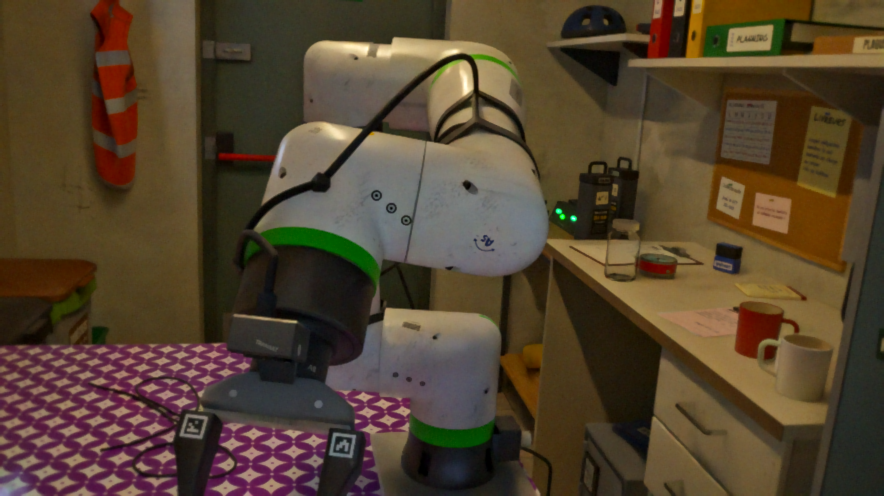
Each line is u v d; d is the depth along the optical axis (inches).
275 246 21.08
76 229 115.56
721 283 74.83
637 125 112.58
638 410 97.78
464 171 22.98
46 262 95.41
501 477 45.49
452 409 43.04
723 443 50.81
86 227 115.74
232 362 61.74
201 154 121.02
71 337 91.10
